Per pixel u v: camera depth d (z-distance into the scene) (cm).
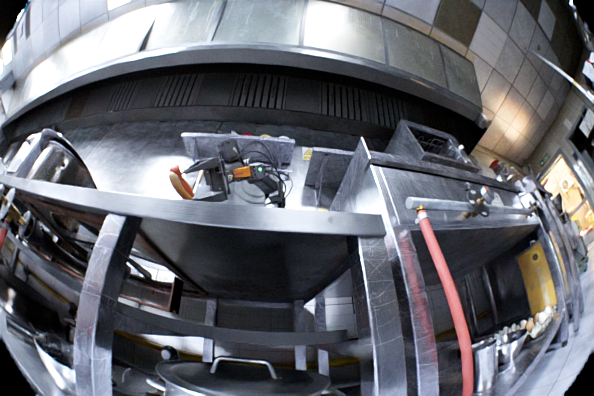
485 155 235.9
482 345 27.3
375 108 181.4
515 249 74.3
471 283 97.3
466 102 149.8
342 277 52.2
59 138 43.2
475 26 114.4
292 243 30.6
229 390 16.1
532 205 39.6
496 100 183.3
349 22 130.4
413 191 37.9
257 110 157.1
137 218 23.1
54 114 119.3
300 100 170.1
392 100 188.2
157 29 110.7
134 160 119.8
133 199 21.5
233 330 20.9
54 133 40.5
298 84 172.8
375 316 18.3
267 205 86.1
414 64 139.8
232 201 112.8
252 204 113.8
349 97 178.8
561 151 159.1
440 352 46.2
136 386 25.8
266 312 78.8
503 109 191.3
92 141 125.4
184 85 157.3
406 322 22.6
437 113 198.2
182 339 62.6
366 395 13.8
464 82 149.4
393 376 13.7
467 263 61.5
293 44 127.8
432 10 117.6
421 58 140.7
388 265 22.4
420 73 140.9
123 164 115.6
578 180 115.1
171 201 22.6
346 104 176.9
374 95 184.3
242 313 76.6
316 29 127.3
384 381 13.4
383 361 15.0
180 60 109.0
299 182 130.1
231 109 154.5
